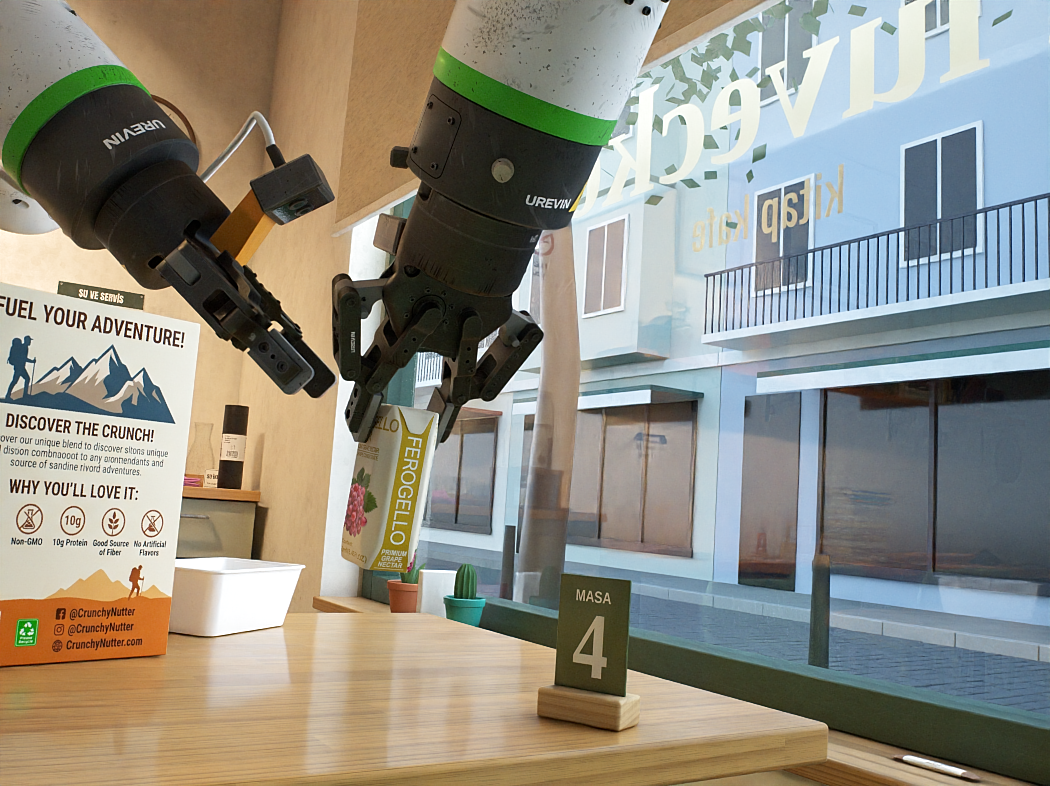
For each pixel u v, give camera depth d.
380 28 2.410
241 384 3.201
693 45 1.353
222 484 2.794
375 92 2.378
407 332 0.557
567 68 0.465
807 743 0.733
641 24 0.471
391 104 2.275
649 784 0.646
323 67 2.889
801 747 0.729
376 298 0.551
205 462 3.136
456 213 0.514
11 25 0.571
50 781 0.474
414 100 2.162
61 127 0.566
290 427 2.728
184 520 2.665
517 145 0.483
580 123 0.484
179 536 2.655
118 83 0.591
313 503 2.502
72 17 0.602
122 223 0.579
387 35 2.363
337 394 2.453
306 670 0.833
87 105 0.571
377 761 0.559
